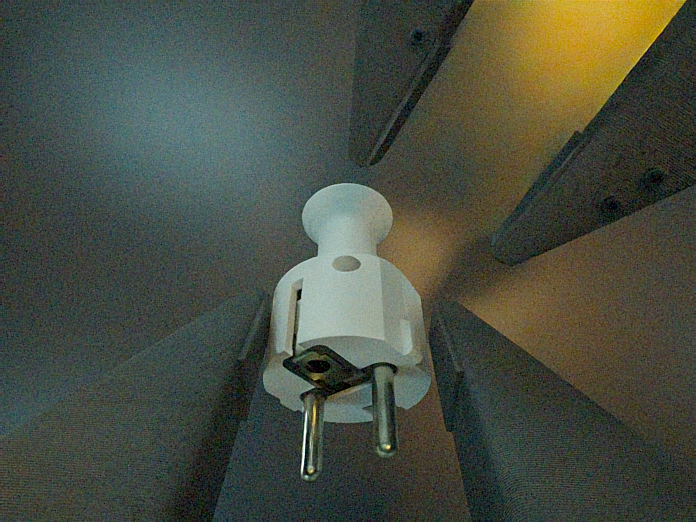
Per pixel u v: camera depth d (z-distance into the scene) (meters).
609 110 0.086
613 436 0.071
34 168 0.207
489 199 0.202
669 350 0.190
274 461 0.184
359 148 0.101
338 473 0.183
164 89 0.213
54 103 0.213
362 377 0.113
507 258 0.099
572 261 0.197
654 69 0.079
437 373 0.102
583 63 0.214
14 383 0.190
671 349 0.190
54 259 0.200
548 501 0.059
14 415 0.188
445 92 0.212
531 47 0.215
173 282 0.197
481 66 0.214
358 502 0.181
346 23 0.218
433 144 0.207
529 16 0.218
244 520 0.180
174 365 0.081
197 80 0.214
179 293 0.196
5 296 0.197
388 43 0.091
